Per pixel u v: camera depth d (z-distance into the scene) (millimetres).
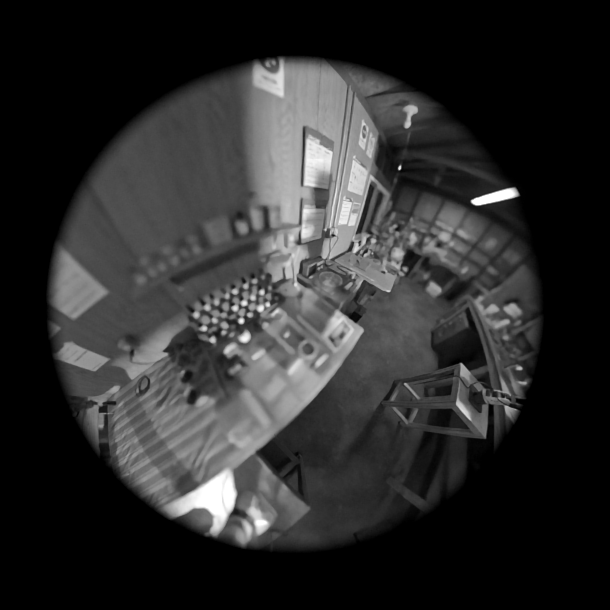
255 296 740
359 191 902
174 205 248
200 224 355
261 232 488
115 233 148
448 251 1719
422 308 1817
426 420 669
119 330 260
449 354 1030
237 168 301
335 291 910
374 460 542
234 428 267
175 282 394
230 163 273
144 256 257
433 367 1056
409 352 1251
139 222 193
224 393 437
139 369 387
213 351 571
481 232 929
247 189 387
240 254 578
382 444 628
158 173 152
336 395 1001
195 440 274
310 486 448
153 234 247
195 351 556
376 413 839
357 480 444
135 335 329
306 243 899
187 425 307
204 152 196
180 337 549
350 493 371
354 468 523
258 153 298
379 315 1693
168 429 269
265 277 776
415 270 2503
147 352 406
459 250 1467
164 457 181
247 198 415
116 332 250
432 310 1784
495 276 939
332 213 844
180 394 391
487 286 1175
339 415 869
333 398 983
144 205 178
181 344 524
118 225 145
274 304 769
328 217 871
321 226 850
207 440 287
